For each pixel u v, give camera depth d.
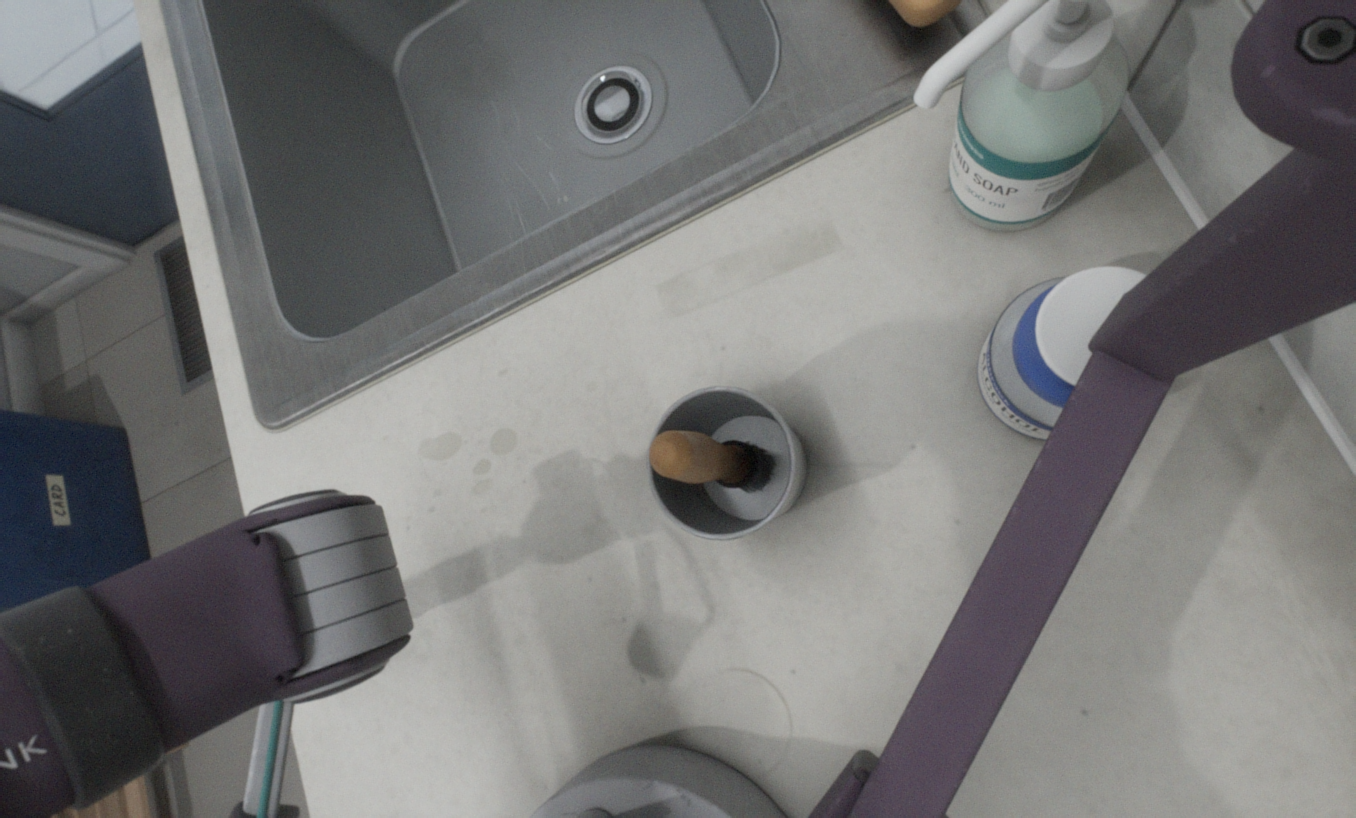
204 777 1.565
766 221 0.407
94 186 1.638
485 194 0.772
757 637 0.376
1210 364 0.331
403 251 0.689
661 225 0.423
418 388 0.462
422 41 0.829
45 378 1.904
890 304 0.380
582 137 0.745
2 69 1.330
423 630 0.436
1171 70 0.313
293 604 0.178
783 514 0.381
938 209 0.379
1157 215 0.347
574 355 0.432
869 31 0.402
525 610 0.418
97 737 0.143
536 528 0.423
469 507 0.439
